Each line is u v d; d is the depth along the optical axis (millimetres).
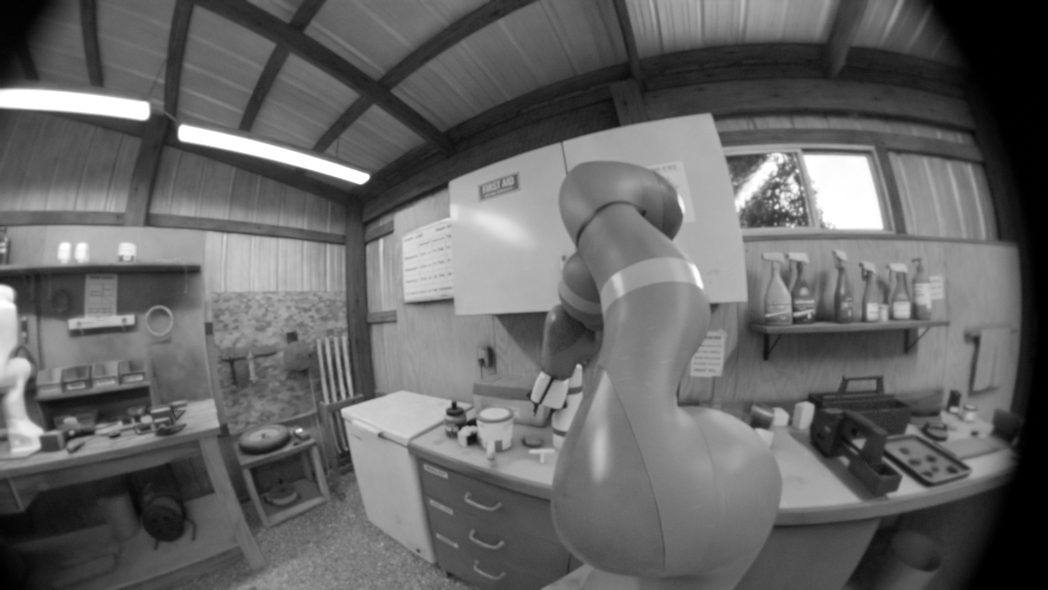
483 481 812
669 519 143
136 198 738
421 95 1277
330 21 695
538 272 960
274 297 1727
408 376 1872
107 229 605
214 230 1319
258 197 1597
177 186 1038
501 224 1027
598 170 343
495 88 1242
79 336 490
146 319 853
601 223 315
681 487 149
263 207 1642
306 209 1981
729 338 845
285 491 1442
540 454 783
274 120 1233
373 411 1349
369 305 2415
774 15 359
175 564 489
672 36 714
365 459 1284
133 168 728
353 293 2234
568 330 648
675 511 143
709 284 653
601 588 223
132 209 729
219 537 772
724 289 628
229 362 1414
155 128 721
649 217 346
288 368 1808
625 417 202
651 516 151
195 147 1064
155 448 570
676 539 136
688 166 642
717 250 629
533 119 1363
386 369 2310
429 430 1147
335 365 2176
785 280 694
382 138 1638
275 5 513
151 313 896
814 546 260
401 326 1874
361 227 2288
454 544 921
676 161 660
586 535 174
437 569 1085
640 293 256
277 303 1748
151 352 890
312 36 748
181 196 1080
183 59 520
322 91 1118
